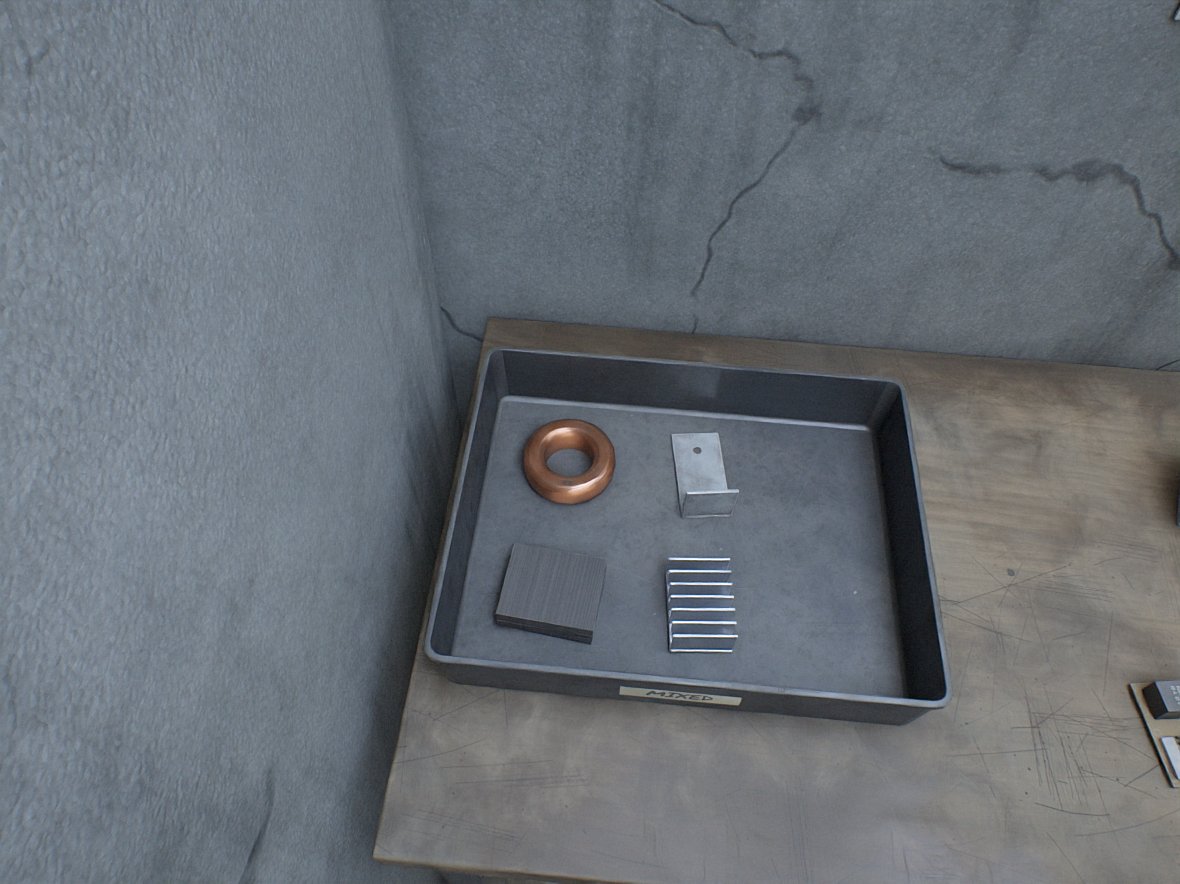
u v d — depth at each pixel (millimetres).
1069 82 642
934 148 697
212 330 415
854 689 676
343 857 715
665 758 647
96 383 328
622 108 693
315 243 539
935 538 761
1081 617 720
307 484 560
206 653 438
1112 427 836
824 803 630
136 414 357
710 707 664
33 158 284
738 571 734
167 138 363
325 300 564
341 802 696
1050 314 835
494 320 902
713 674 681
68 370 311
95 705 345
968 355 892
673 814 624
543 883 1209
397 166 703
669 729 659
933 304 838
